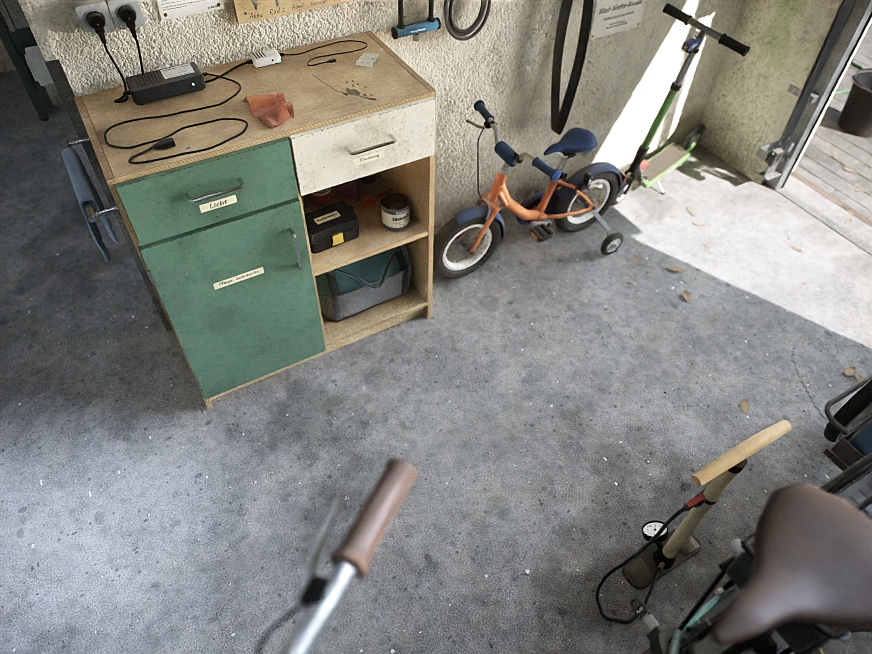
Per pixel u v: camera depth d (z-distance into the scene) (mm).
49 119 3188
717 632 758
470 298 2447
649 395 2168
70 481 1909
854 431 1739
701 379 2218
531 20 2211
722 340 2339
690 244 2685
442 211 2625
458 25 2077
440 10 2007
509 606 1703
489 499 1904
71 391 2121
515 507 1889
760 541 836
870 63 3802
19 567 1739
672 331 2361
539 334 2336
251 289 1812
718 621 767
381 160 1744
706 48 2789
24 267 2498
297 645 567
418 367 2222
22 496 1874
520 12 2165
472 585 1737
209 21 1685
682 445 2042
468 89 2274
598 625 1677
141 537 1802
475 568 1768
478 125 2228
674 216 2803
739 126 2953
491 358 2257
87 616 1661
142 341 2268
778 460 2015
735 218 2806
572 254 2626
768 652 1302
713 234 2731
